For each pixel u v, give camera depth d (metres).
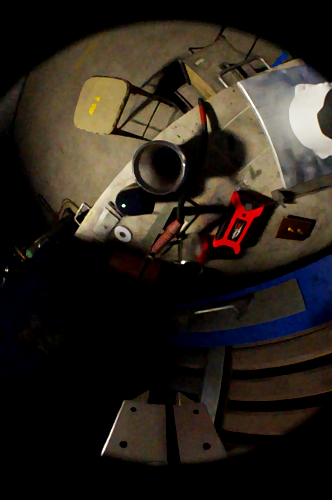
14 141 1.055
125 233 0.502
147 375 0.309
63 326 0.509
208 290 0.617
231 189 0.331
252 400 0.133
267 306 0.260
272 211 0.333
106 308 0.754
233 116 0.217
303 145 0.187
